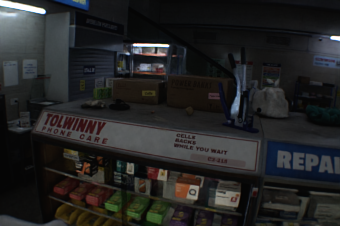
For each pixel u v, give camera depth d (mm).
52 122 1363
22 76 3387
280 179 959
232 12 7765
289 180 947
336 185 885
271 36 7506
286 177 954
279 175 967
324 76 7181
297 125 1346
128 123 1253
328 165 935
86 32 3769
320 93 7313
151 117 1356
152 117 1358
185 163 1082
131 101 1797
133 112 1460
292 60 7437
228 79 1627
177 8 8306
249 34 7728
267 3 7208
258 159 1023
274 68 7662
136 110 1523
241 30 7785
